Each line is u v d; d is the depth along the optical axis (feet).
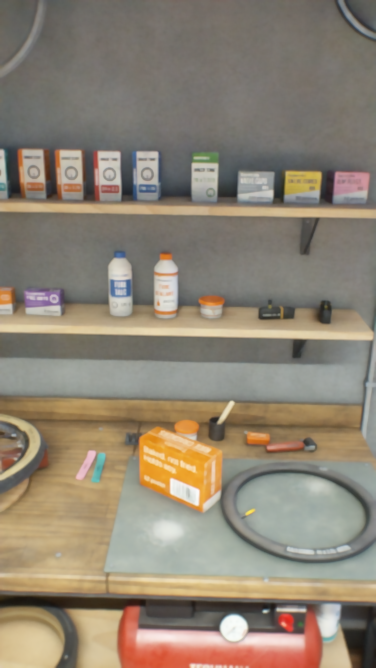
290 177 4.633
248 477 4.762
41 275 5.356
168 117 4.880
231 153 4.962
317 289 5.335
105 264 5.307
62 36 4.700
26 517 4.344
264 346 5.530
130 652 4.873
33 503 4.504
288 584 3.760
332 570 3.858
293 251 5.225
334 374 5.607
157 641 4.873
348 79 4.751
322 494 4.651
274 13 4.608
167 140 4.941
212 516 4.370
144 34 4.680
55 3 4.624
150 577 3.788
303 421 5.700
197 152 4.640
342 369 5.587
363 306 5.377
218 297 5.145
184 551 4.008
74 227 5.203
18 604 5.881
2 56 4.759
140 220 5.168
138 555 3.964
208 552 4.002
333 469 4.993
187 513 4.399
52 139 4.962
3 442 5.353
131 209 4.489
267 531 4.218
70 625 5.622
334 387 5.651
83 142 4.963
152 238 5.218
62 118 4.904
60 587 3.808
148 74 4.776
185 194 5.084
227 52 4.708
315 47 4.680
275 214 4.474
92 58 4.747
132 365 5.628
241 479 4.716
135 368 5.638
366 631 6.255
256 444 5.358
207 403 5.664
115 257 4.944
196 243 5.223
